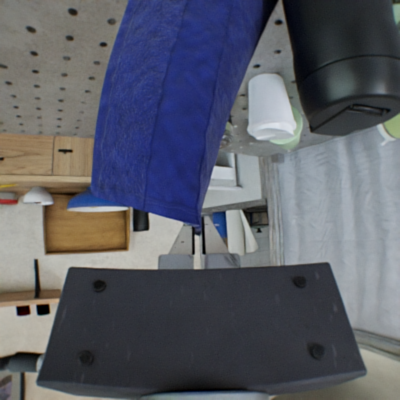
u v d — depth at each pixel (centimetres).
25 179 84.3
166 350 9.4
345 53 12.8
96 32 30.2
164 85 15.6
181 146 15.5
